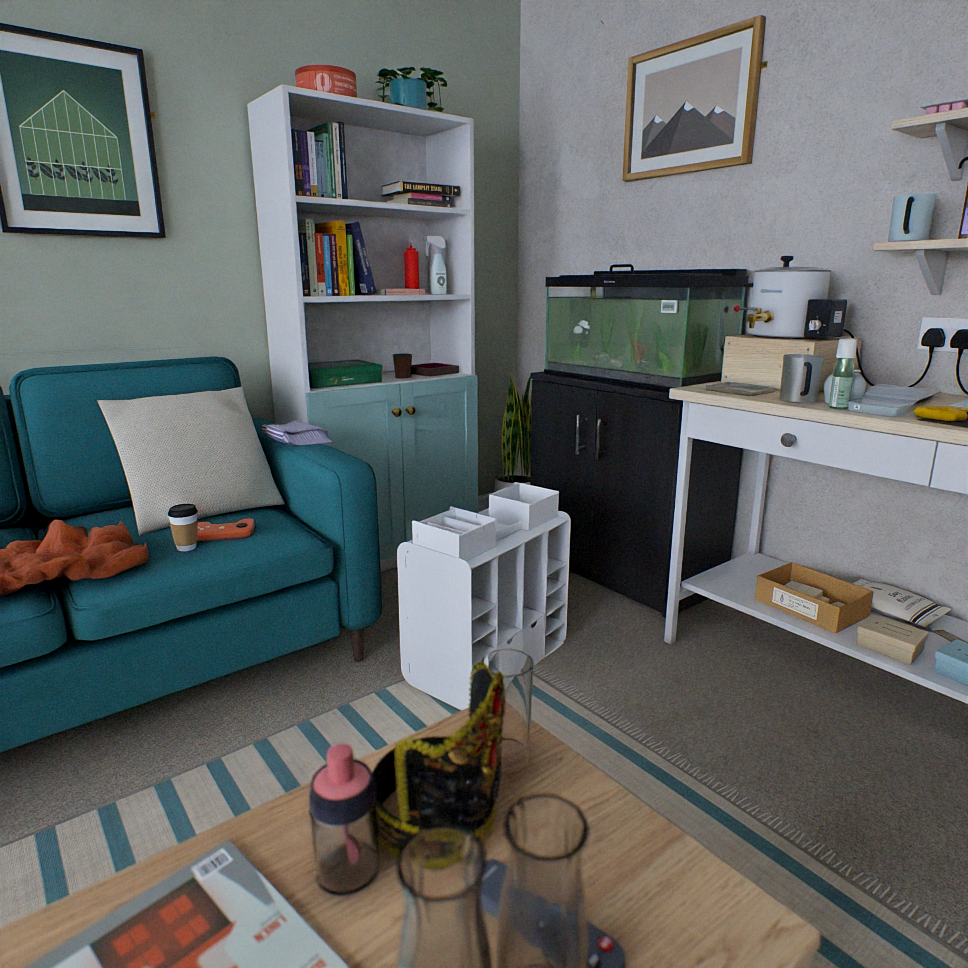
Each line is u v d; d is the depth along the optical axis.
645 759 1.551
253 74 2.183
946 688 1.513
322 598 1.780
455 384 2.542
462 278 2.544
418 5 2.477
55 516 1.836
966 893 1.213
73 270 1.995
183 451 1.802
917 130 1.640
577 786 0.850
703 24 2.146
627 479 2.209
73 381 1.823
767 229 2.094
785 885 1.227
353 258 2.312
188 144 2.111
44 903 1.193
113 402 1.817
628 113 2.387
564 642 2.059
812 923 1.154
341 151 2.176
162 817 1.385
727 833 1.342
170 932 0.652
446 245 2.588
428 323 2.760
